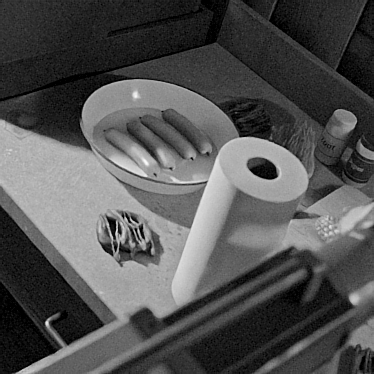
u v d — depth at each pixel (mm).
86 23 1281
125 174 1139
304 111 1448
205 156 1263
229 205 883
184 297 1001
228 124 1285
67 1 1219
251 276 530
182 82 1417
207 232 926
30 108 1246
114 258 1045
